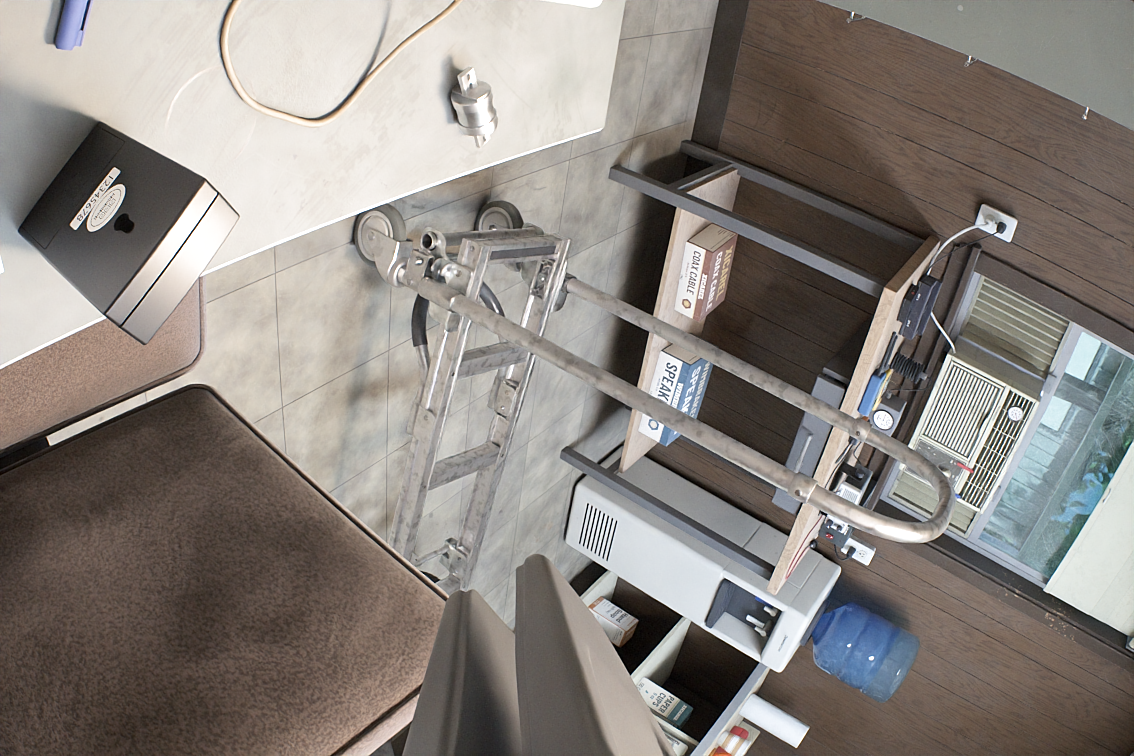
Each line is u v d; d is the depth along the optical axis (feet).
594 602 11.763
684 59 7.856
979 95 6.728
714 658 11.684
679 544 9.583
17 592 1.861
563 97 2.293
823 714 10.846
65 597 1.916
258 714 1.855
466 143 2.051
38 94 1.087
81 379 2.376
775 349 9.176
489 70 1.988
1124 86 4.810
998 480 7.844
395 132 1.831
